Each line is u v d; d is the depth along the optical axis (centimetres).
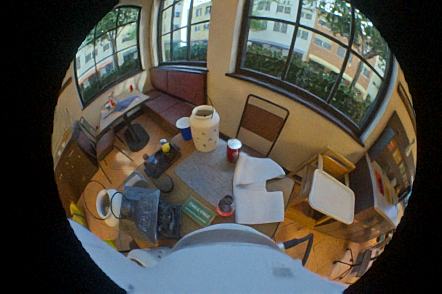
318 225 70.0
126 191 20.5
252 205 41.7
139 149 130.3
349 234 47.1
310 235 6.4
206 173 50.9
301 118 82.1
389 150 27.1
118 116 73.3
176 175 48.1
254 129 91.3
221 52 81.3
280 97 82.4
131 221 14.7
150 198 21.7
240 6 42.7
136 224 14.9
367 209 26.5
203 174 50.3
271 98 87.5
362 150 54.7
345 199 44.1
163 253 18.6
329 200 45.0
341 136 65.7
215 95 119.5
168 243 27.0
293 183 51.8
